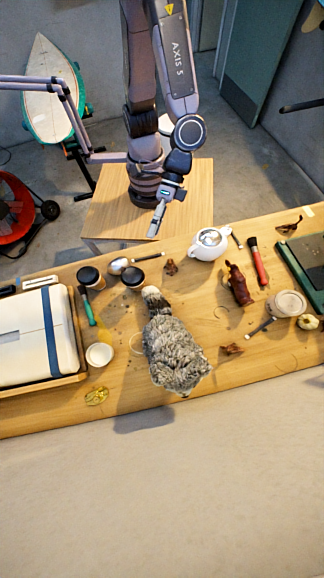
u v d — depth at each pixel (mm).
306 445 216
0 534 187
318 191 1714
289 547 122
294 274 563
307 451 206
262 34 1546
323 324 514
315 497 152
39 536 176
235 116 2200
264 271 570
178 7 224
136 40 329
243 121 2154
